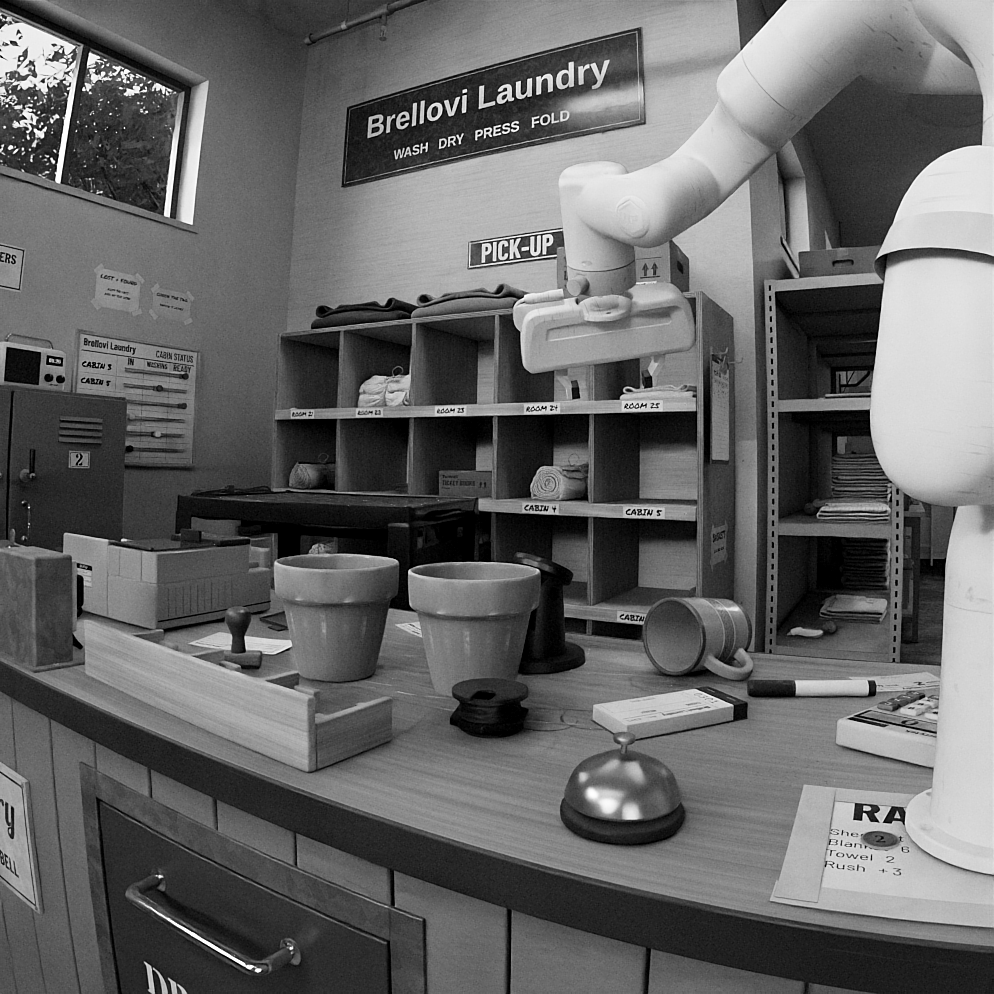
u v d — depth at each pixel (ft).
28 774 2.448
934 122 13.943
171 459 9.597
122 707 2.118
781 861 1.331
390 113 10.962
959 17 1.346
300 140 11.922
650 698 2.288
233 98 10.655
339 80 11.629
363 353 9.470
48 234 8.103
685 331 2.752
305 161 11.810
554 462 9.145
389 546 5.630
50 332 8.138
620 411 7.278
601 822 1.462
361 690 2.489
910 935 1.030
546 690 2.549
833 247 18.796
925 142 14.917
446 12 10.693
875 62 1.783
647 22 9.093
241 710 1.908
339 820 1.581
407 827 1.499
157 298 9.507
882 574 11.531
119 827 2.129
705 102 8.643
